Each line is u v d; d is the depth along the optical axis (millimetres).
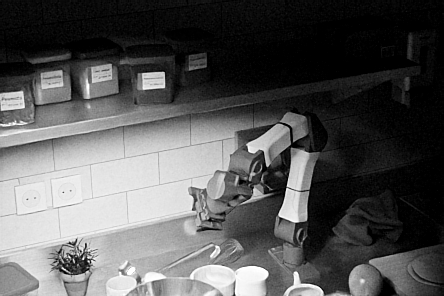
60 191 2538
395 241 2752
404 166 3031
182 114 2323
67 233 2603
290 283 2558
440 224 2901
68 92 2330
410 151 3046
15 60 2372
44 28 2377
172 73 2448
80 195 2569
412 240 2776
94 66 2343
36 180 2509
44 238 2577
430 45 2812
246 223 2820
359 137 2935
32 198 2509
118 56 2492
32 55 2290
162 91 2298
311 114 2458
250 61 2637
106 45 2361
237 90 2407
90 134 2533
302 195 2554
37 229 2559
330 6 2726
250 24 2632
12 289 2303
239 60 2634
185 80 2423
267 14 2644
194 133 2672
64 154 2519
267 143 2384
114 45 2349
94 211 2617
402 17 2851
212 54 2591
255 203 2809
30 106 2177
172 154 2664
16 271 2385
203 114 2664
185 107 2320
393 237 2748
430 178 3083
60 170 2530
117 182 2618
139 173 2638
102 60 2372
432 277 2513
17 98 2157
